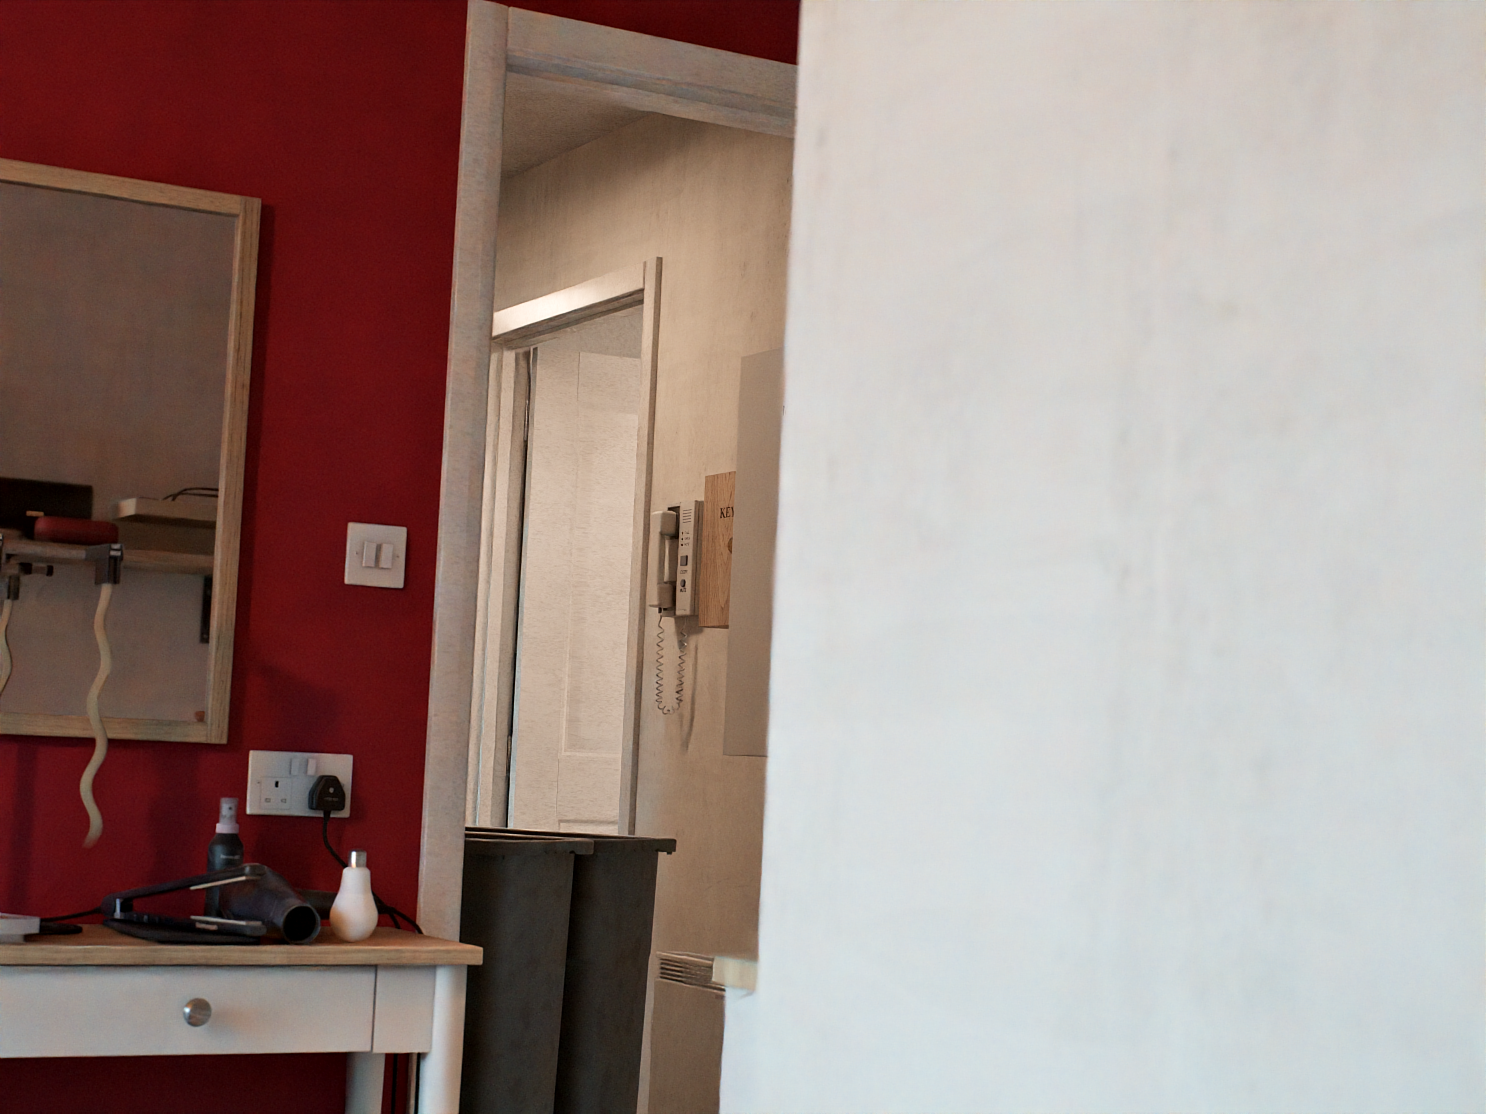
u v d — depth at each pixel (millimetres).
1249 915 1088
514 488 6067
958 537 1312
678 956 4766
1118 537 1192
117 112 3274
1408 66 1043
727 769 4839
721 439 4971
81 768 3206
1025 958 1230
